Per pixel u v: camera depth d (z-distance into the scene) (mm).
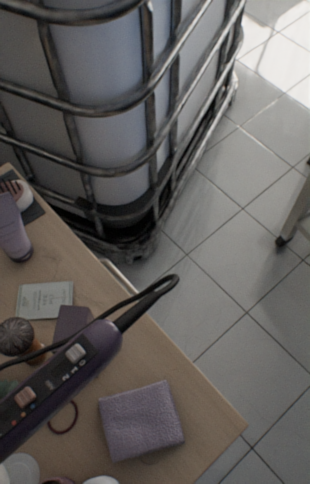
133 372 621
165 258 1548
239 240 1574
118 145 1035
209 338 1408
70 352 314
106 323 334
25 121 1062
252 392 1326
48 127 1038
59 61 823
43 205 759
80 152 1040
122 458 548
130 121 990
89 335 326
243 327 1422
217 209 1639
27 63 869
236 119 1849
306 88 1924
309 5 2196
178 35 976
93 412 597
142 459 568
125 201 1256
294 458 1239
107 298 675
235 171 1720
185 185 1679
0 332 535
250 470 1228
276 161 1738
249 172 1716
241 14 1462
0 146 1240
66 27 750
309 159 1703
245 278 1504
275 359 1371
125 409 574
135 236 1453
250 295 1474
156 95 1044
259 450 1251
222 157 1755
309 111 1859
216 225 1606
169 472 560
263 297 1469
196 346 1397
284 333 1410
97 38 771
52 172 1232
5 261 710
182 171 1605
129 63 856
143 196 1276
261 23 2140
